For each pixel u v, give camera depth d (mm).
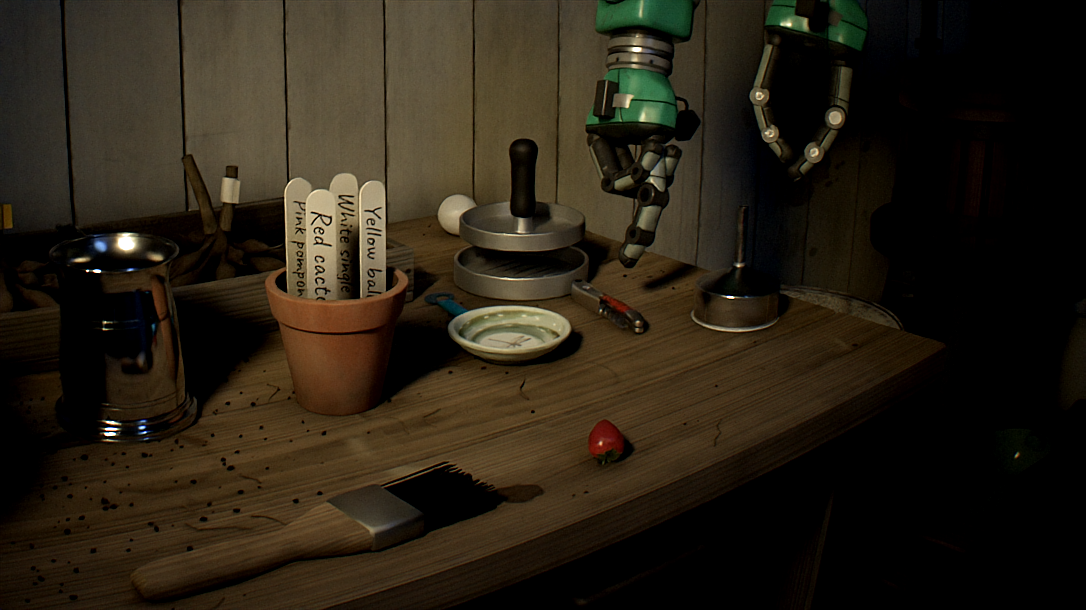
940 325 1720
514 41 1376
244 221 1189
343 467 717
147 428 755
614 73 1019
